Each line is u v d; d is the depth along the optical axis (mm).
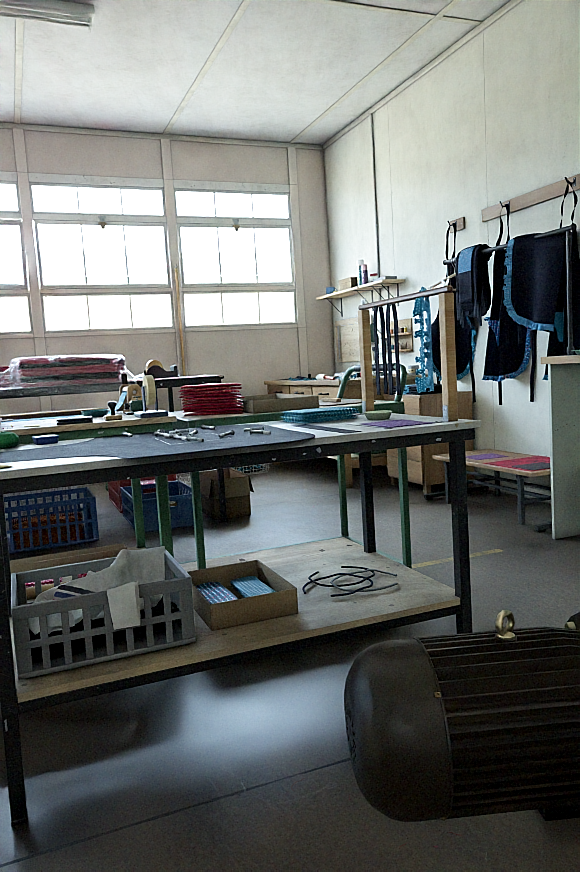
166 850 1390
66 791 1608
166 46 4484
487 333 4664
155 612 1690
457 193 4829
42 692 1504
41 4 3848
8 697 1475
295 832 1418
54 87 5015
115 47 4460
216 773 1637
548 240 3681
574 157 3848
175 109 5552
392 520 4053
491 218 4497
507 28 4245
